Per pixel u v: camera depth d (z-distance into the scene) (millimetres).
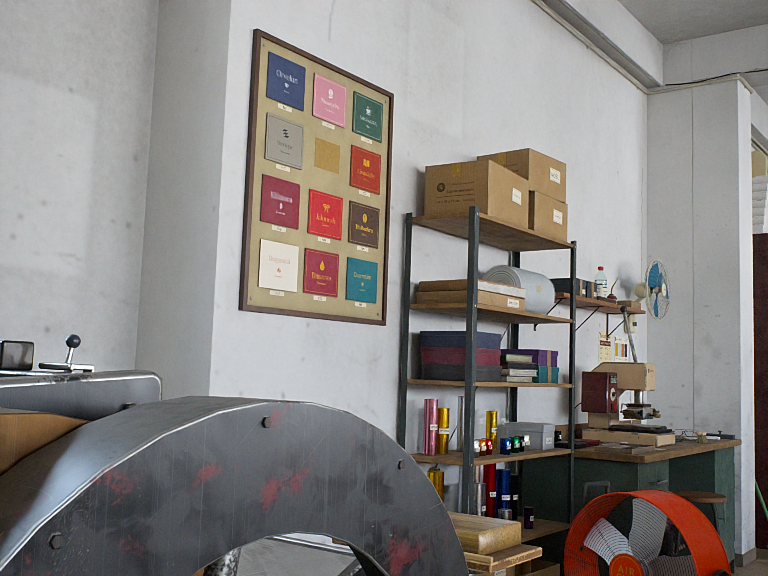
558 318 4062
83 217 2860
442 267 3922
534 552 1494
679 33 6028
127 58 3026
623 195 5810
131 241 3014
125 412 797
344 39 3395
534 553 1494
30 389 871
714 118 5954
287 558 1443
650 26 5927
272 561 1444
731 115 5886
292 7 3151
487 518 1581
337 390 3284
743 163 5923
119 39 3001
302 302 3122
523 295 3809
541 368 4013
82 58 2877
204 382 2780
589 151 5360
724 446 5110
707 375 5802
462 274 4063
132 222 3020
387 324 3562
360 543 911
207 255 2836
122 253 2981
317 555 1433
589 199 5332
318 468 860
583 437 4806
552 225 4093
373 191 3487
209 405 792
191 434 729
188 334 2852
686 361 5898
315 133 3214
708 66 6017
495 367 3635
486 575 3481
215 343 2790
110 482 662
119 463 670
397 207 3650
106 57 2954
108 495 661
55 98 2789
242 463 776
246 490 779
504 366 3742
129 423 754
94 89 2911
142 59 3079
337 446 886
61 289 2784
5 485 688
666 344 5994
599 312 5399
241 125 2919
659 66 6157
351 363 3360
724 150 5890
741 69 5876
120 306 2967
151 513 693
